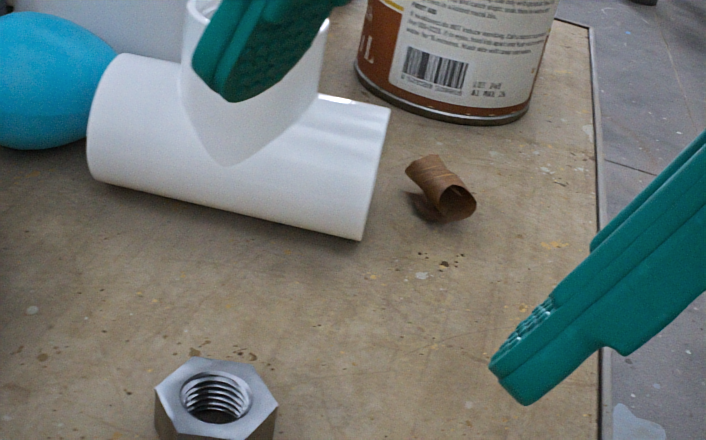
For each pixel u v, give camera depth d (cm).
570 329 13.4
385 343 27.7
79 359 24.3
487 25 40.7
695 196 11.5
